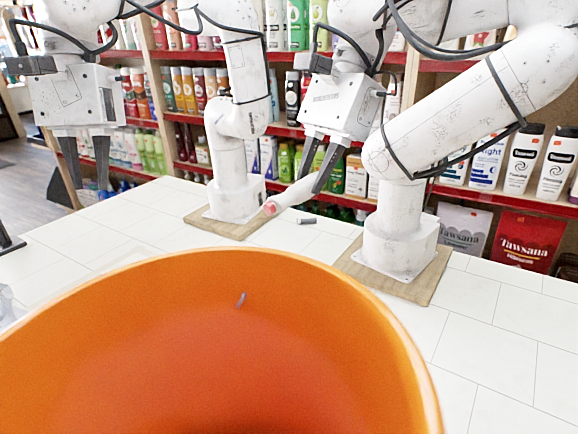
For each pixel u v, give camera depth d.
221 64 1.834
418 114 0.454
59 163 2.627
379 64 0.558
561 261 1.257
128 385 0.304
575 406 0.457
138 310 0.294
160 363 0.319
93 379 0.278
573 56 0.363
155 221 0.930
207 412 0.362
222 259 0.301
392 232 0.654
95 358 0.277
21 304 0.666
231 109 0.733
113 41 0.539
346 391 0.284
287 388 0.342
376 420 0.245
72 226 0.923
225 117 0.744
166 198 1.052
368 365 0.250
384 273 0.675
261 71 0.687
